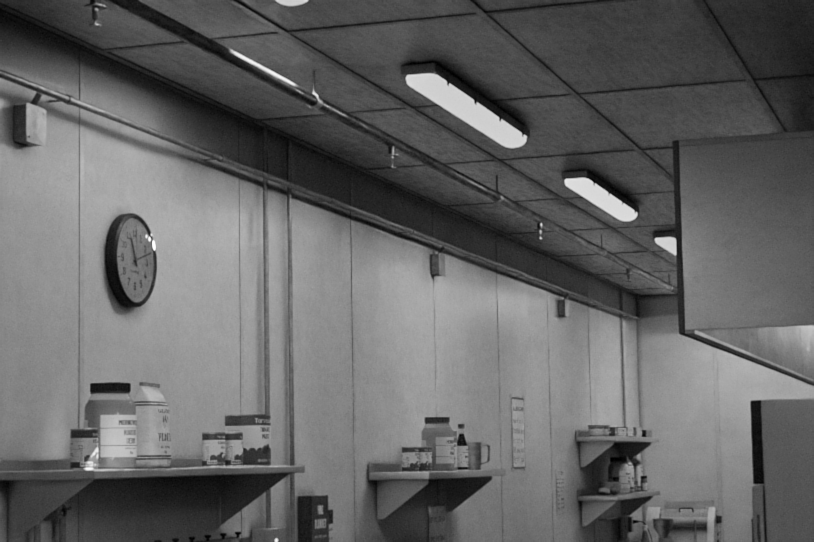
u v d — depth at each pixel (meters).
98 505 5.382
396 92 6.155
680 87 6.131
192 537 5.694
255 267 6.649
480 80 5.983
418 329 8.553
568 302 11.527
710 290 5.383
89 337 5.379
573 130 6.926
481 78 5.952
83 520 5.283
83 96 5.412
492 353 9.835
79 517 5.260
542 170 7.871
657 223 9.724
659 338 13.986
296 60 5.639
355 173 7.785
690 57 5.693
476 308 9.565
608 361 12.909
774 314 5.316
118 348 5.557
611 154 7.485
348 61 5.663
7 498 4.884
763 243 5.346
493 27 5.230
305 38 5.344
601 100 6.349
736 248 5.370
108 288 5.512
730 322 5.355
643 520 13.891
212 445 5.688
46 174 5.177
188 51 5.495
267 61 5.647
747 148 5.388
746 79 6.016
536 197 8.687
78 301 5.324
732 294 5.361
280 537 6.602
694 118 6.723
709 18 5.168
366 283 7.854
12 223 4.980
